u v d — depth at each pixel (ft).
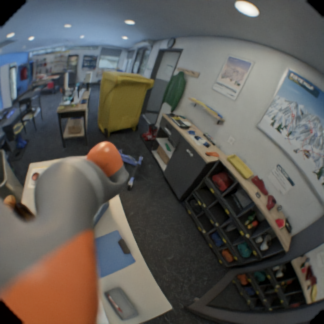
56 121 7.052
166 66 9.652
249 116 3.737
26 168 3.669
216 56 4.096
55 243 0.195
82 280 0.170
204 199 4.874
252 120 3.670
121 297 1.125
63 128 6.813
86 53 12.841
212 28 2.942
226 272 3.685
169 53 8.621
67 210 0.330
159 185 6.364
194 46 4.902
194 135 5.130
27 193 1.569
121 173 1.226
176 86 6.365
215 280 3.353
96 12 2.140
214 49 4.020
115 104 6.363
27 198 1.504
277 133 2.919
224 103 4.534
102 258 1.566
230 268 3.855
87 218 0.406
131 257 1.780
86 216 0.406
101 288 1.135
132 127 9.018
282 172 2.922
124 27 4.982
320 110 1.340
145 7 2.195
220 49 3.771
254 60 2.778
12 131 3.407
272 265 1.916
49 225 0.229
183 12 2.279
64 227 0.266
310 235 1.405
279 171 3.020
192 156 4.657
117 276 1.423
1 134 2.283
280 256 1.976
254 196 2.916
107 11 2.280
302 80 1.550
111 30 5.615
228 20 1.839
